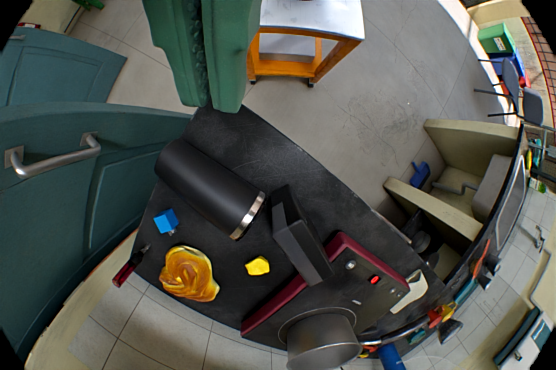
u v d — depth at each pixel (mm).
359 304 358
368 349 562
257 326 364
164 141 469
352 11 361
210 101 284
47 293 139
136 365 194
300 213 211
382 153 1190
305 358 360
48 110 85
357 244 348
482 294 496
